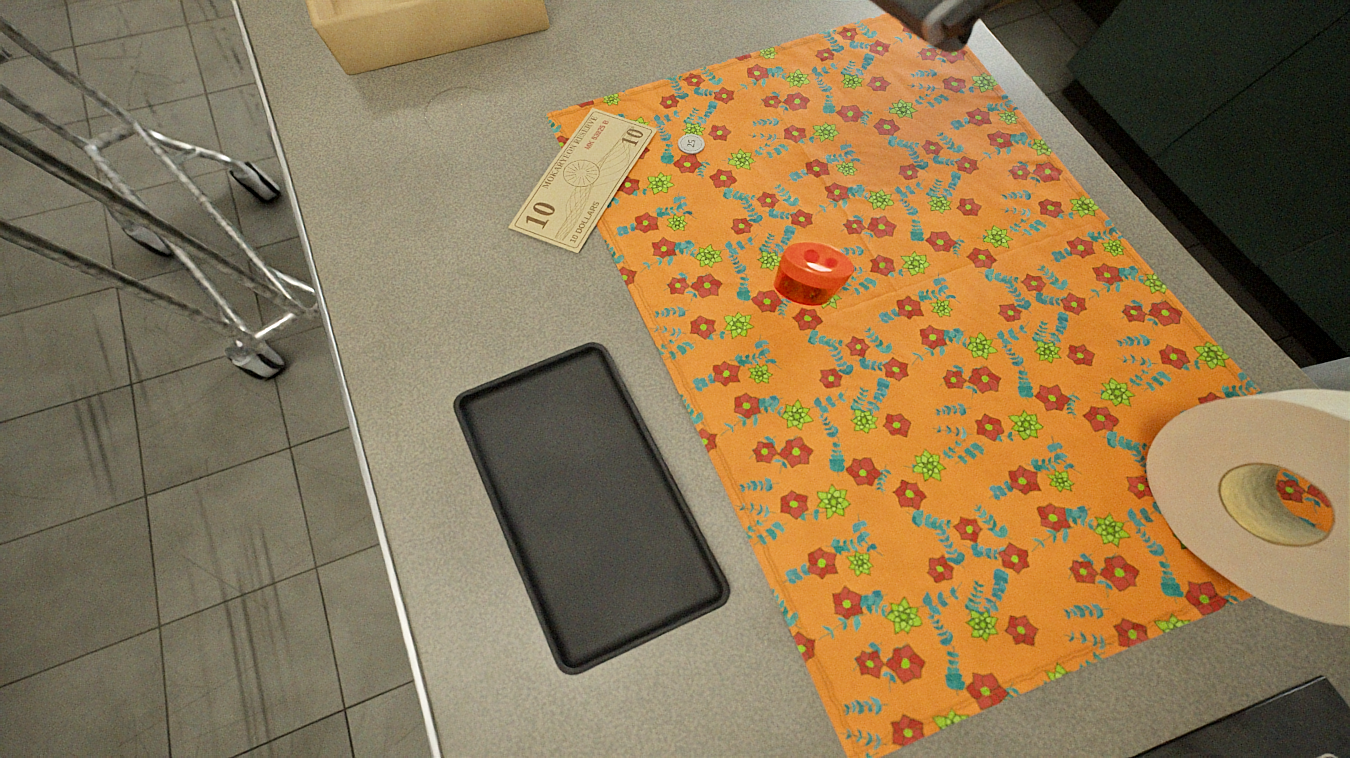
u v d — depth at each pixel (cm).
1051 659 34.1
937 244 44.0
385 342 41.3
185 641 117.3
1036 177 46.3
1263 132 125.4
